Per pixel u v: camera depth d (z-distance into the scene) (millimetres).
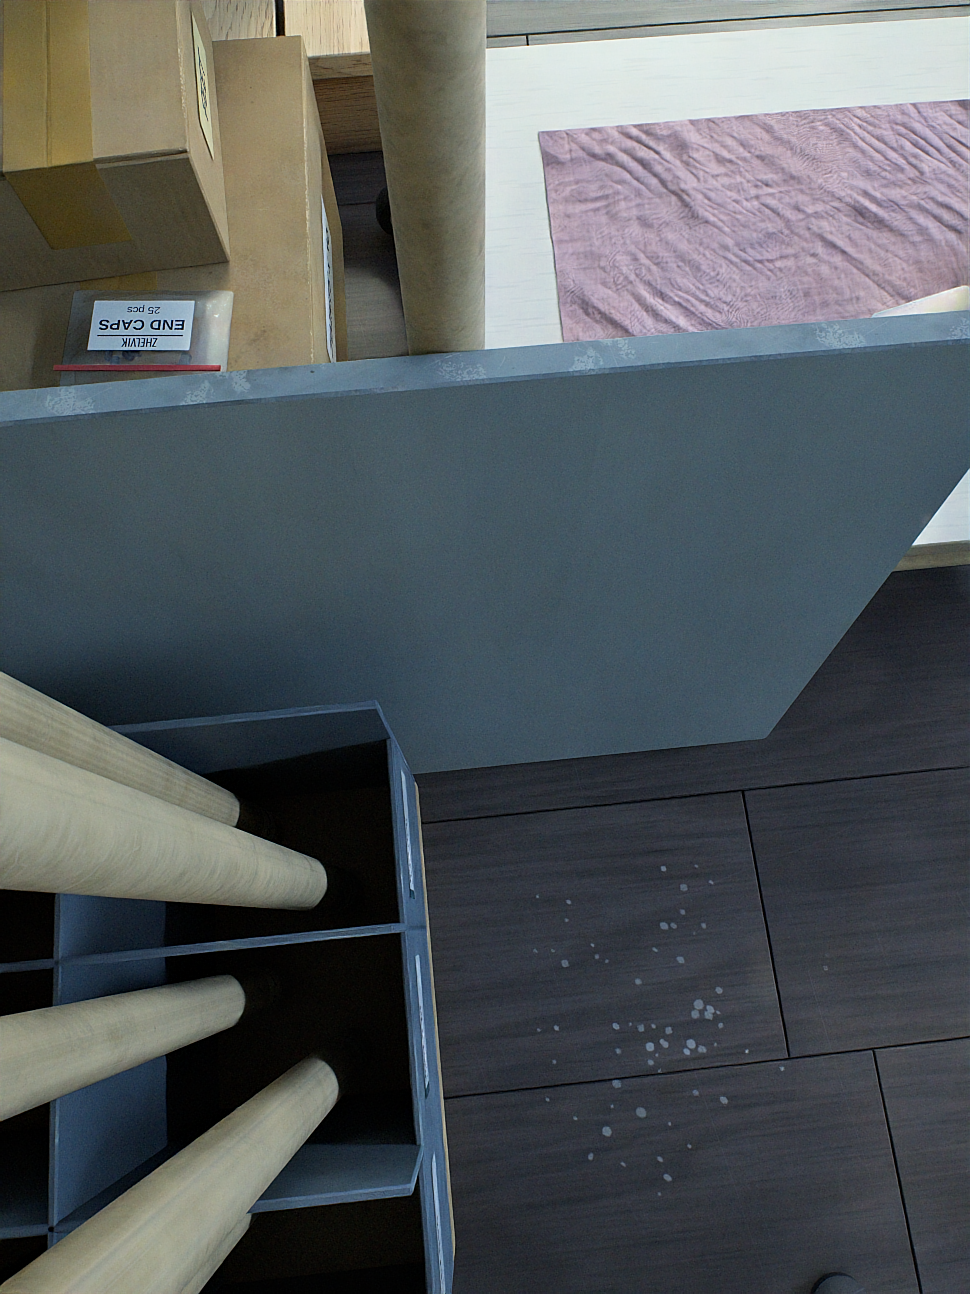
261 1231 564
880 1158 609
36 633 433
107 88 506
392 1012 601
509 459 349
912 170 635
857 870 662
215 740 449
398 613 451
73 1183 377
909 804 676
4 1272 458
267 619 443
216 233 555
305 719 426
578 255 613
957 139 643
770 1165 608
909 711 695
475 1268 590
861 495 397
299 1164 415
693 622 494
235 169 602
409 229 264
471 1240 594
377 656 492
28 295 573
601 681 554
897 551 445
